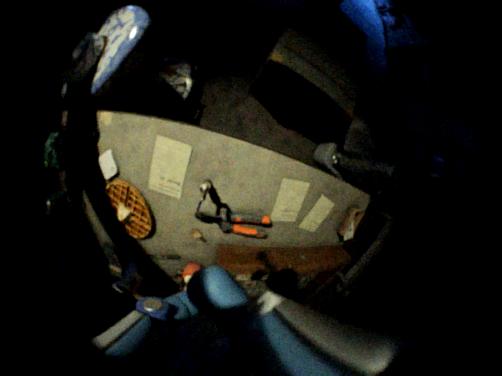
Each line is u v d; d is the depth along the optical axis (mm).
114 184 203
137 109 485
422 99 459
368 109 702
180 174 257
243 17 505
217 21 487
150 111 518
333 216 427
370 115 717
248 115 899
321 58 386
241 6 427
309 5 214
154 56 502
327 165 1001
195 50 589
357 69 418
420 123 583
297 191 341
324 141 1031
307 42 344
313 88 475
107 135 169
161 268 353
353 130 805
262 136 984
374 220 1557
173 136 225
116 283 181
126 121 178
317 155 1065
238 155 273
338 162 1101
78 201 175
